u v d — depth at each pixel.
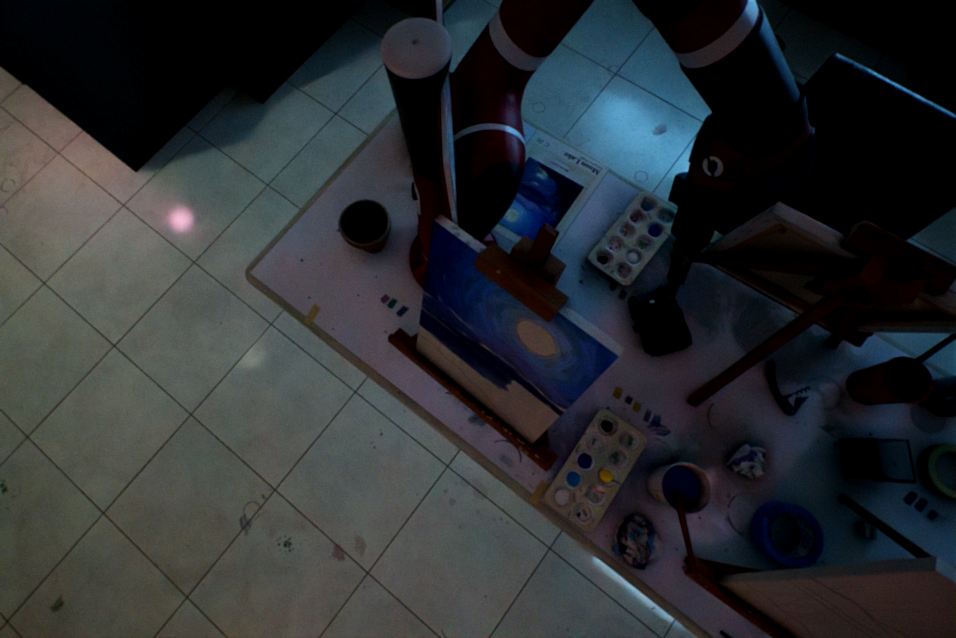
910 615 0.603
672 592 0.931
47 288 1.979
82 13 1.617
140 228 2.033
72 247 2.024
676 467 0.921
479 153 0.771
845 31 2.126
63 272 1.995
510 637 1.576
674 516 0.967
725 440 1.001
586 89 2.116
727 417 1.013
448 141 0.582
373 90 2.165
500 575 1.625
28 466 1.792
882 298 0.619
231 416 1.807
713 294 1.084
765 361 1.040
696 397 0.990
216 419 1.807
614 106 2.087
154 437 1.799
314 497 1.718
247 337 1.886
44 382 1.874
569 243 1.131
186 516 1.720
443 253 0.695
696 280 1.094
